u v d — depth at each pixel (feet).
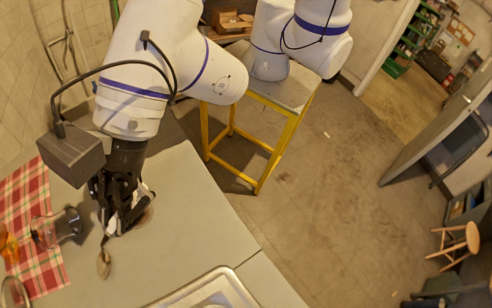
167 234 0.935
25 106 1.588
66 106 3.220
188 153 1.240
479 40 8.171
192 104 5.325
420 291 3.065
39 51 2.133
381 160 5.387
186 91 0.880
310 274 3.310
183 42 0.663
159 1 0.511
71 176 0.392
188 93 0.913
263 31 1.833
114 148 0.648
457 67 11.710
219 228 1.010
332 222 4.024
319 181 4.589
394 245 3.829
